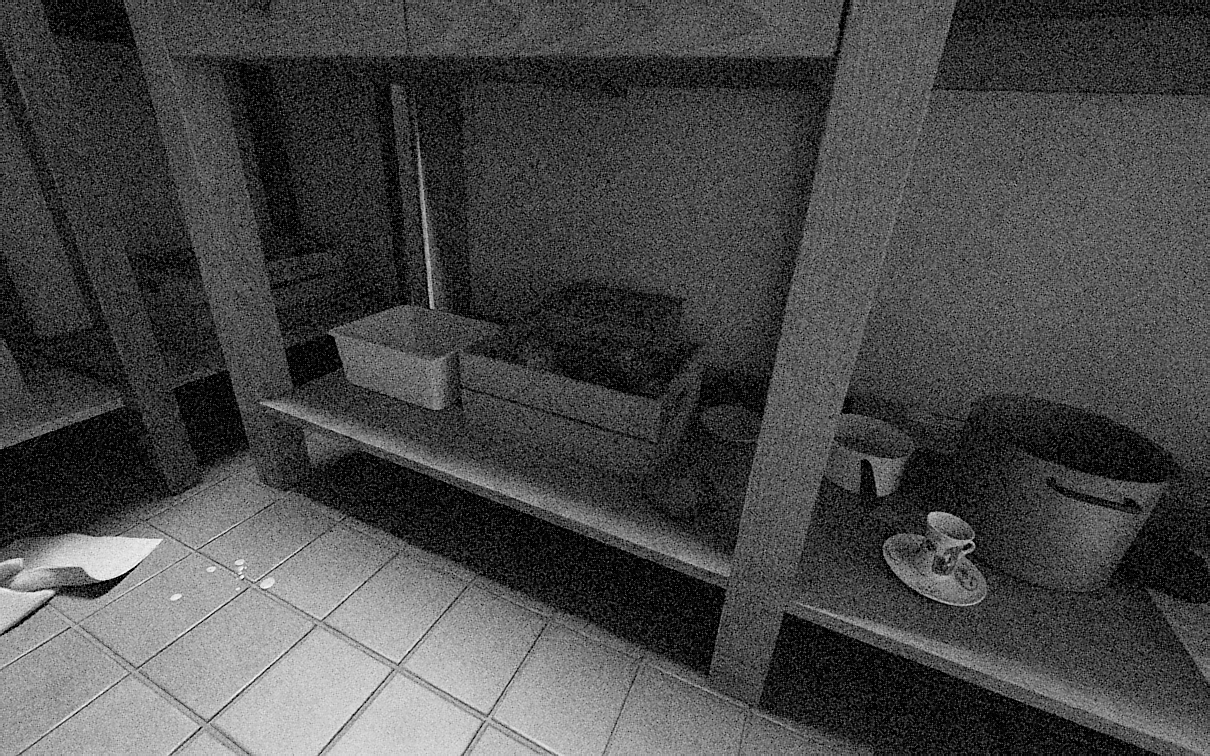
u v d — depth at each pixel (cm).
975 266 91.2
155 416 91.5
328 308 134.7
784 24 39.5
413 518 95.6
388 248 149.4
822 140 41.1
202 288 105.7
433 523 95.1
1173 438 88.1
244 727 61.5
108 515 91.9
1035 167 83.1
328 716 63.2
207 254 82.2
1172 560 64.4
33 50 68.9
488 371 82.8
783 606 59.3
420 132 120.4
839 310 45.2
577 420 79.6
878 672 72.7
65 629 71.7
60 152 73.3
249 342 88.1
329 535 90.5
